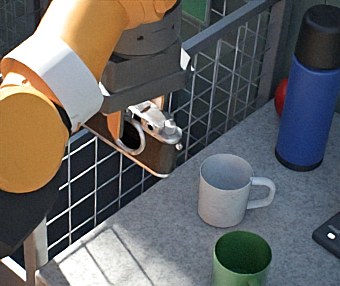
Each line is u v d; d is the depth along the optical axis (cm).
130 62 90.7
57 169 68.9
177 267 126.4
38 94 67.8
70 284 123.1
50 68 72.4
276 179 140.5
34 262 127.1
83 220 171.6
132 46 87.8
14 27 212.2
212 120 178.5
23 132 66.6
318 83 130.2
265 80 156.9
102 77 92.8
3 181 65.5
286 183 140.0
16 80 72.6
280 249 129.9
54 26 74.8
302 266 127.9
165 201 135.6
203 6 158.6
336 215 133.1
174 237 130.4
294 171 142.1
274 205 136.3
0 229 66.2
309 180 140.8
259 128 149.1
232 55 165.8
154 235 130.5
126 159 172.5
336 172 142.5
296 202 137.1
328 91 131.5
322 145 139.4
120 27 77.7
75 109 73.1
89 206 170.7
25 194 67.8
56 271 124.6
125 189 177.9
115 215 133.0
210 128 175.0
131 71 91.8
